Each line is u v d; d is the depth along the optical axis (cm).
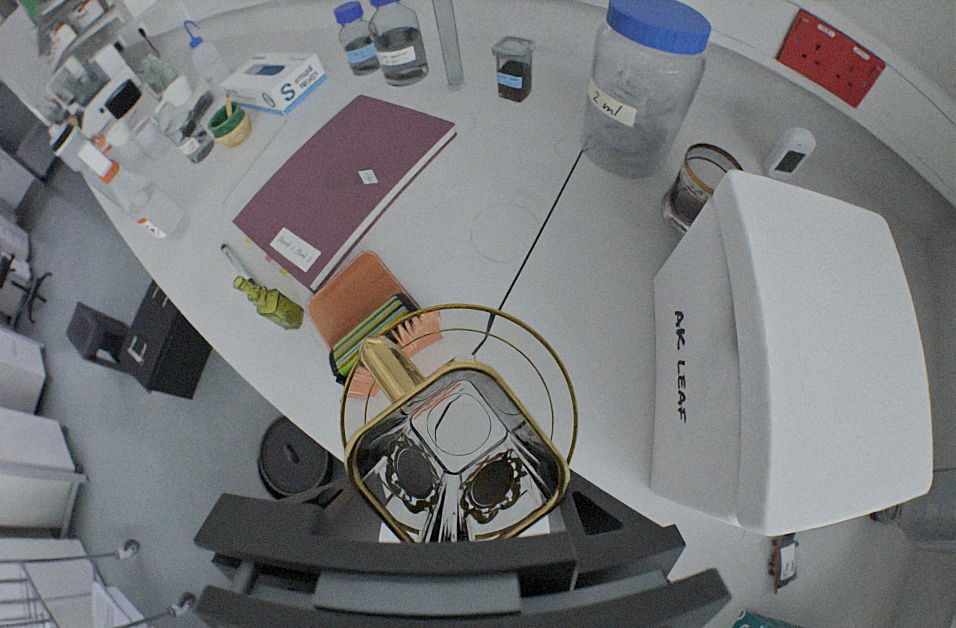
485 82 52.3
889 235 16.5
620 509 8.7
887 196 34.7
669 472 24.4
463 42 59.0
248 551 5.3
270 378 36.0
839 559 19.8
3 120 249.5
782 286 16.3
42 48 104.3
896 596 13.7
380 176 42.8
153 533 103.3
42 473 81.6
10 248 185.0
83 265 184.6
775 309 15.9
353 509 8.5
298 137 52.3
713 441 18.8
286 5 68.1
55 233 223.9
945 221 26.2
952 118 14.2
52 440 105.1
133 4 83.4
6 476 59.7
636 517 8.2
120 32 95.2
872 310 14.7
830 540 21.2
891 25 15.8
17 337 126.6
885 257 15.9
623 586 5.1
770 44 29.4
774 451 13.1
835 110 32.6
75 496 108.8
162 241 47.9
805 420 13.3
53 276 191.8
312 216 41.6
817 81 28.0
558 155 44.2
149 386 104.9
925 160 21.9
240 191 49.0
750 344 16.5
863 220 17.3
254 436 121.1
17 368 110.7
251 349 37.7
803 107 36.6
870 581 16.7
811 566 20.7
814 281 16.1
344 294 38.6
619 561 7.0
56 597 50.5
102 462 118.2
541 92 50.0
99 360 111.5
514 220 40.7
